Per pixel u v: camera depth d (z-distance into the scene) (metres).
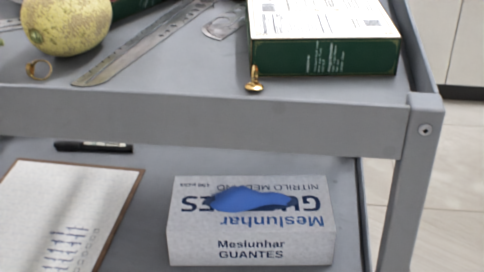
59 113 0.435
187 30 0.585
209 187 0.790
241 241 0.727
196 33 0.578
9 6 0.643
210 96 0.413
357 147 0.424
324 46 0.485
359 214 0.836
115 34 0.577
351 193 0.876
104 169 0.919
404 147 0.420
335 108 0.407
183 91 0.481
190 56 0.535
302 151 0.432
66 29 0.488
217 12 0.624
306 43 0.483
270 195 0.758
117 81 0.495
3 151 0.965
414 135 0.412
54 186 0.882
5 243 0.779
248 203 0.749
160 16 0.615
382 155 0.426
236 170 0.923
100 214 0.830
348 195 0.872
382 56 0.493
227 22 0.599
